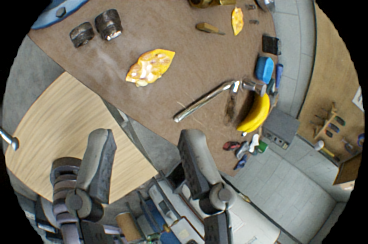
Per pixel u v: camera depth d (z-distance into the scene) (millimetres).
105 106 302
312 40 205
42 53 329
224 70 275
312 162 781
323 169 624
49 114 193
